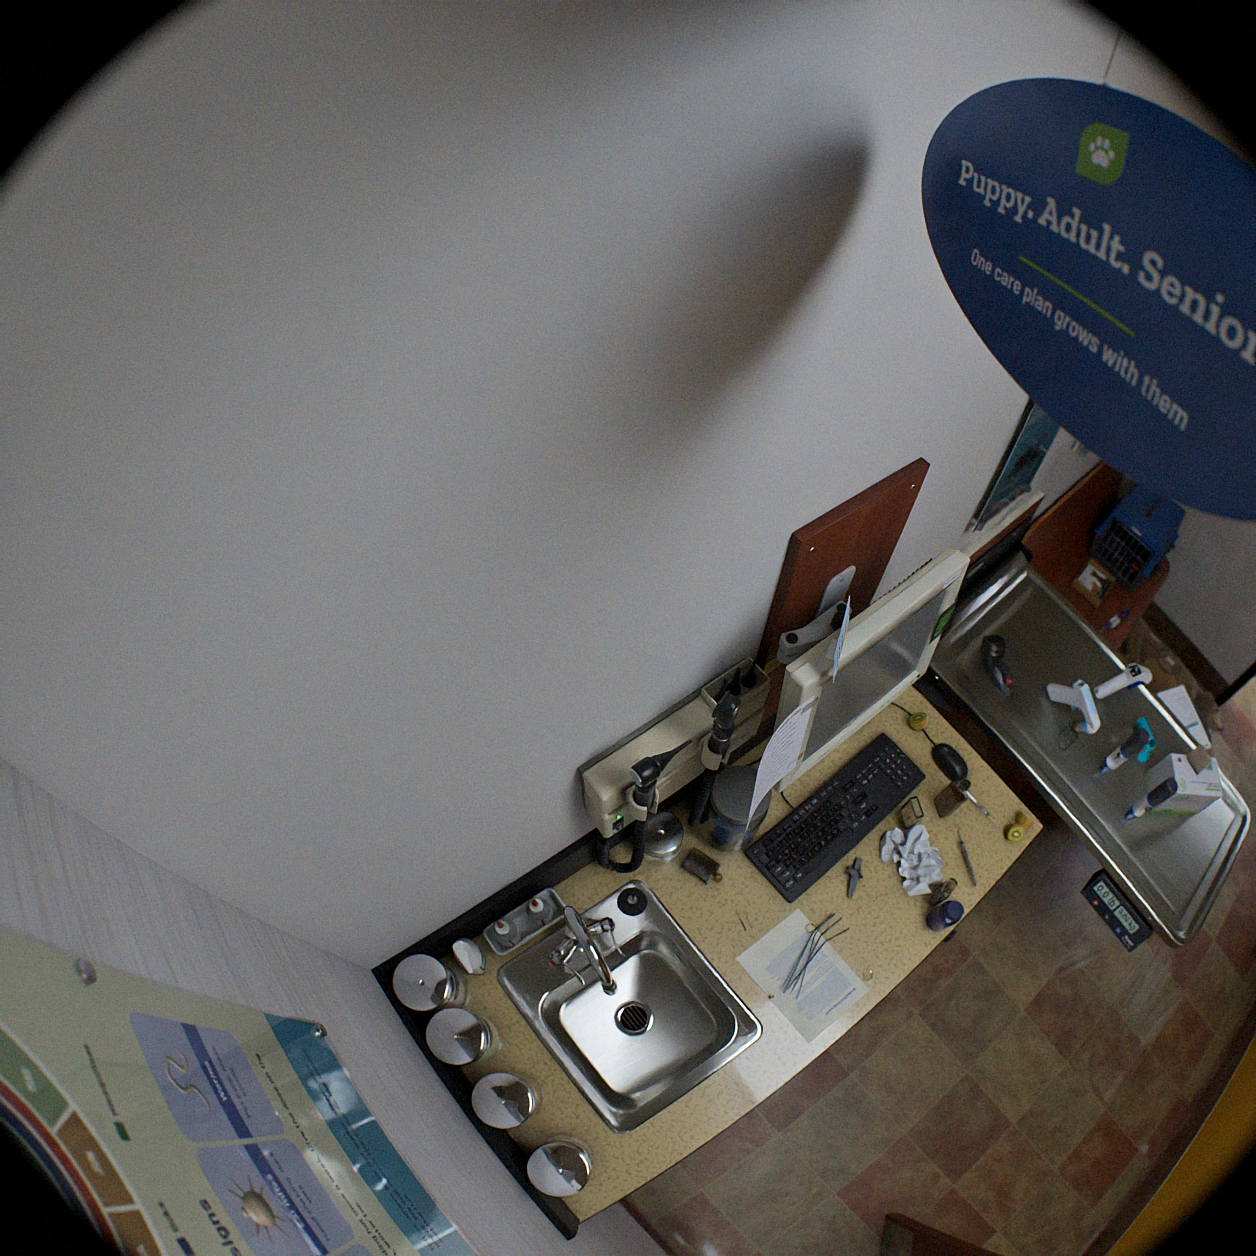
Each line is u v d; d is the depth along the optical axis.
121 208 0.213
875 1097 1.857
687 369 0.574
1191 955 2.011
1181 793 1.347
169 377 0.301
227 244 0.270
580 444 0.564
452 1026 1.075
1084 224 0.302
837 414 0.784
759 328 0.587
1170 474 0.295
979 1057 1.904
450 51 0.256
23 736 0.366
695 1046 1.344
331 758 0.648
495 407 0.479
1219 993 1.897
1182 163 0.206
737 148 0.414
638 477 0.645
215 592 0.426
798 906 1.373
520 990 1.268
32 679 0.349
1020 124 0.319
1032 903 2.199
